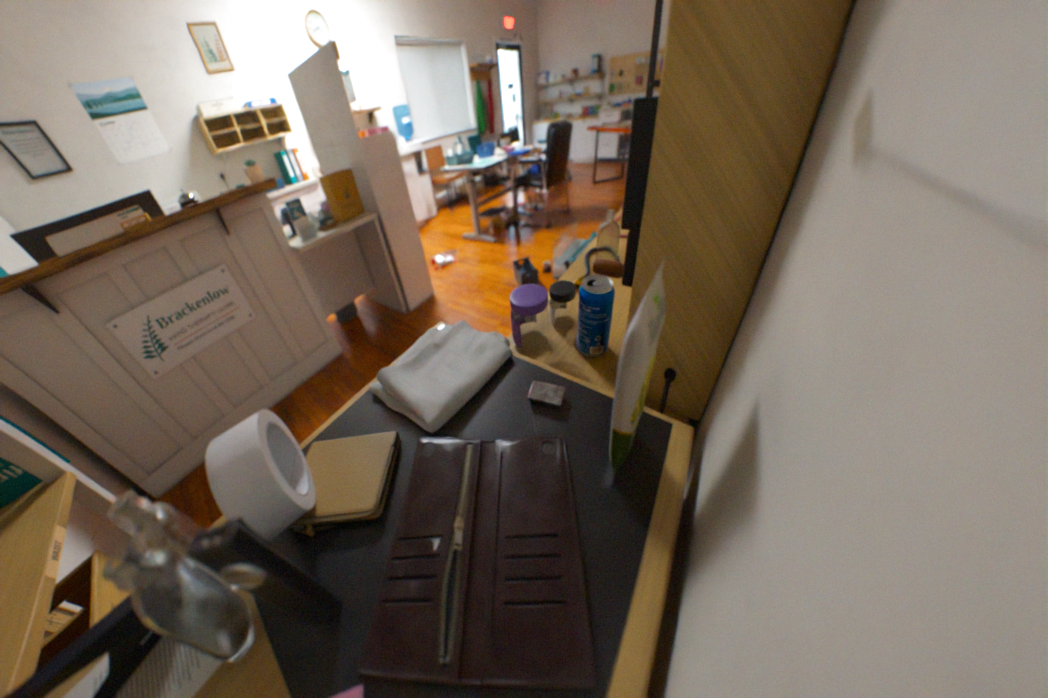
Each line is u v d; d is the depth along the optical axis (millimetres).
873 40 129
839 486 89
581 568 243
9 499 424
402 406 410
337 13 3039
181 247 1269
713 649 146
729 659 126
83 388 1081
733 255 278
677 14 217
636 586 236
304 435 1590
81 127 1794
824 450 103
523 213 3986
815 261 153
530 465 322
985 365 51
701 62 224
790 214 220
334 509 301
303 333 1885
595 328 480
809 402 124
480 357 452
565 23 5703
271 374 1771
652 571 242
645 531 265
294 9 2707
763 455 160
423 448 347
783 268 208
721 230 275
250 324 1611
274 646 231
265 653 228
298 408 1760
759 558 130
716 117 236
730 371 300
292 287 1761
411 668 207
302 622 243
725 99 226
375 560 276
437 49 4317
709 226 280
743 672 111
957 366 57
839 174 144
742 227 263
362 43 3354
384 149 1904
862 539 73
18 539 360
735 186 251
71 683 215
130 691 210
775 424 155
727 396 284
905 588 56
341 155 1950
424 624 226
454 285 2705
